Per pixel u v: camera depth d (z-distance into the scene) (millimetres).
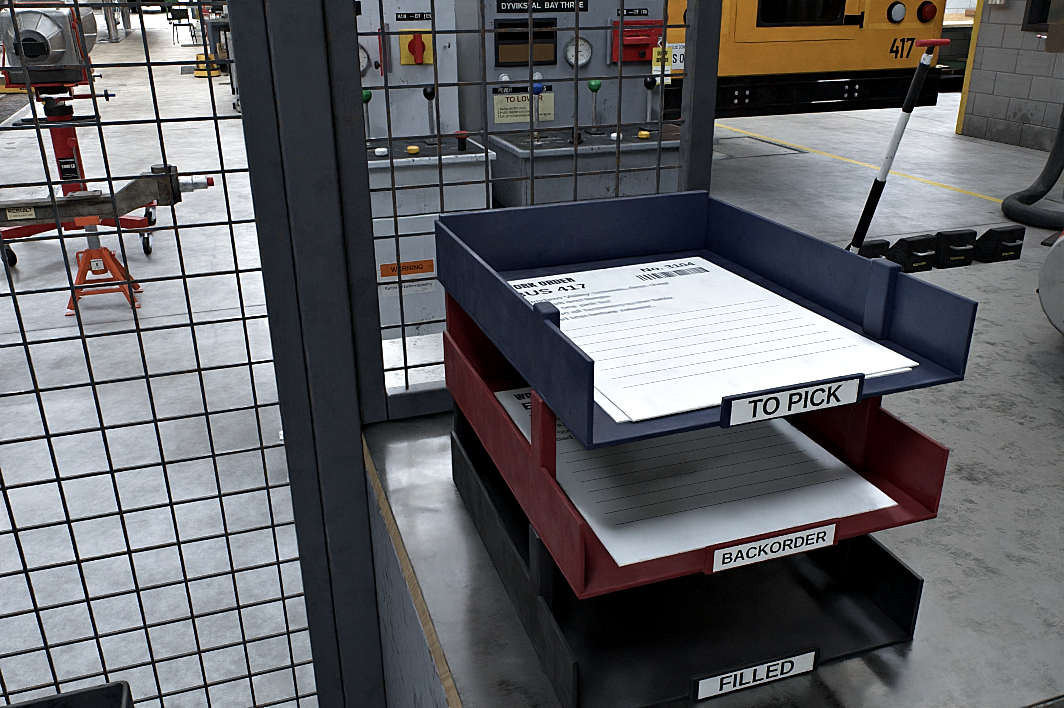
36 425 3119
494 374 850
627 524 619
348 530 1025
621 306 717
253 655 2043
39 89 4893
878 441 675
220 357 3674
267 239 891
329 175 875
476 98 2937
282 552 2412
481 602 714
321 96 846
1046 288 1214
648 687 621
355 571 1048
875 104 6008
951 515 825
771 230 770
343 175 892
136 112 10740
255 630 2122
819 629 675
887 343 646
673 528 614
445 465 917
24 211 4053
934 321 607
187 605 2209
